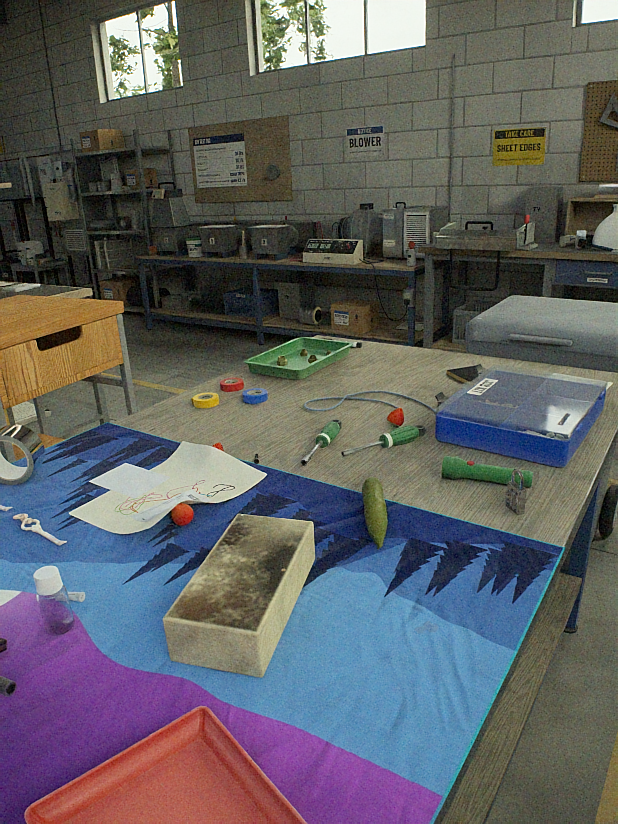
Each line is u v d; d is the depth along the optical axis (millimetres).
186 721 574
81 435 1324
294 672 662
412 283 4076
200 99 5364
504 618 725
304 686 642
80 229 6435
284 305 5112
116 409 3768
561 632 1510
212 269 5962
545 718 1505
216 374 4343
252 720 603
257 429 1315
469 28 3948
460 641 693
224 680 655
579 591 1722
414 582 799
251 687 644
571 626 1774
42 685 655
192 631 655
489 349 1831
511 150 4064
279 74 4846
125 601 788
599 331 1655
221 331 5556
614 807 1270
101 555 889
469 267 4514
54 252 7325
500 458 1130
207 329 5658
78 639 723
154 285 5859
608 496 2154
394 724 591
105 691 645
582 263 3394
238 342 5155
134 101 5805
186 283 6194
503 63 3908
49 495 1071
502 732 1241
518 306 1942
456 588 783
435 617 733
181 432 1319
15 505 1041
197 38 5164
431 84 4214
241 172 5358
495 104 4024
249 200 5413
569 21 3614
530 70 3833
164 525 961
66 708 625
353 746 570
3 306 1856
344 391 1516
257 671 651
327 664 671
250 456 1190
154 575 839
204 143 5479
